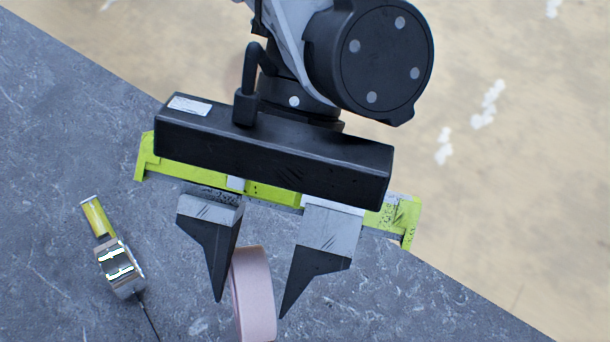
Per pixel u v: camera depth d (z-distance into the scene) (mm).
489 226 596
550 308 560
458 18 718
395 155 629
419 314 551
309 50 315
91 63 668
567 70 688
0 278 554
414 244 585
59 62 667
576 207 609
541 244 589
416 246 584
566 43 706
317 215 372
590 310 560
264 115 317
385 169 297
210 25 701
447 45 699
